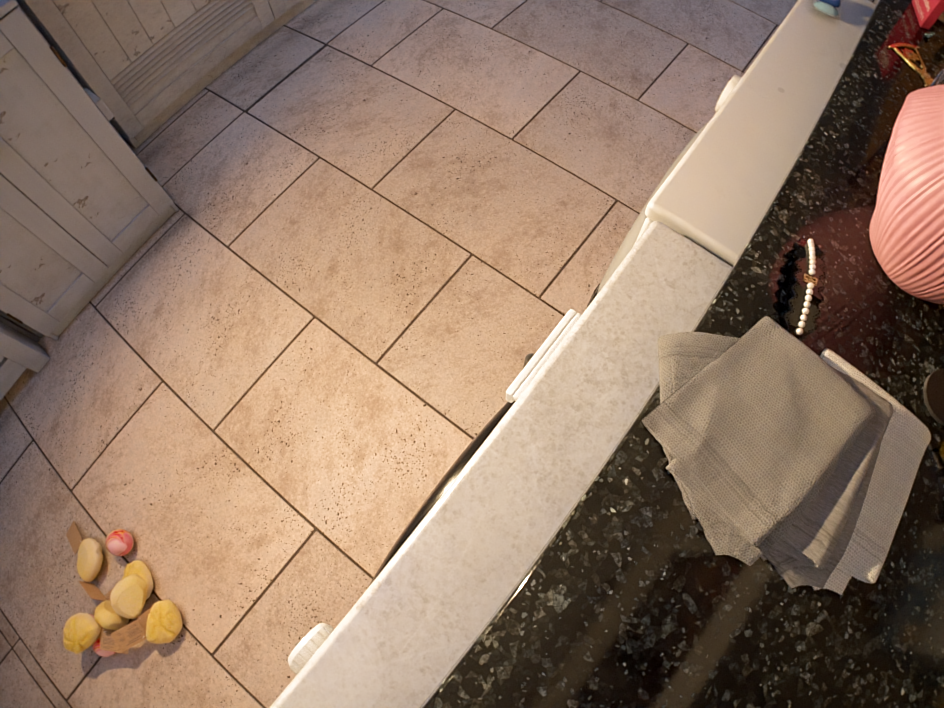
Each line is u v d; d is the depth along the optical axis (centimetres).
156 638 109.3
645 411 38.6
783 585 33.7
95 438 132.8
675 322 46.8
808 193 44.8
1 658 112.1
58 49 125.6
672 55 173.4
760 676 31.7
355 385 135.5
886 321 40.2
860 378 37.5
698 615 33.5
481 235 149.3
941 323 39.9
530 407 44.6
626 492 36.6
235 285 147.1
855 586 33.3
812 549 32.7
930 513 34.6
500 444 43.6
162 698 109.7
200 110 172.7
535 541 40.9
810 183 45.2
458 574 40.3
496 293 142.9
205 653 113.7
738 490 34.8
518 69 172.0
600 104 165.3
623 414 44.1
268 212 155.2
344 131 165.0
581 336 46.6
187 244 152.8
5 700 108.4
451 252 147.7
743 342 39.0
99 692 109.8
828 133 47.4
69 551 122.3
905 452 35.3
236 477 128.3
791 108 55.8
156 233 155.0
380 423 131.8
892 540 34.1
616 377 45.2
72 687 110.1
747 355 38.5
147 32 143.2
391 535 122.5
